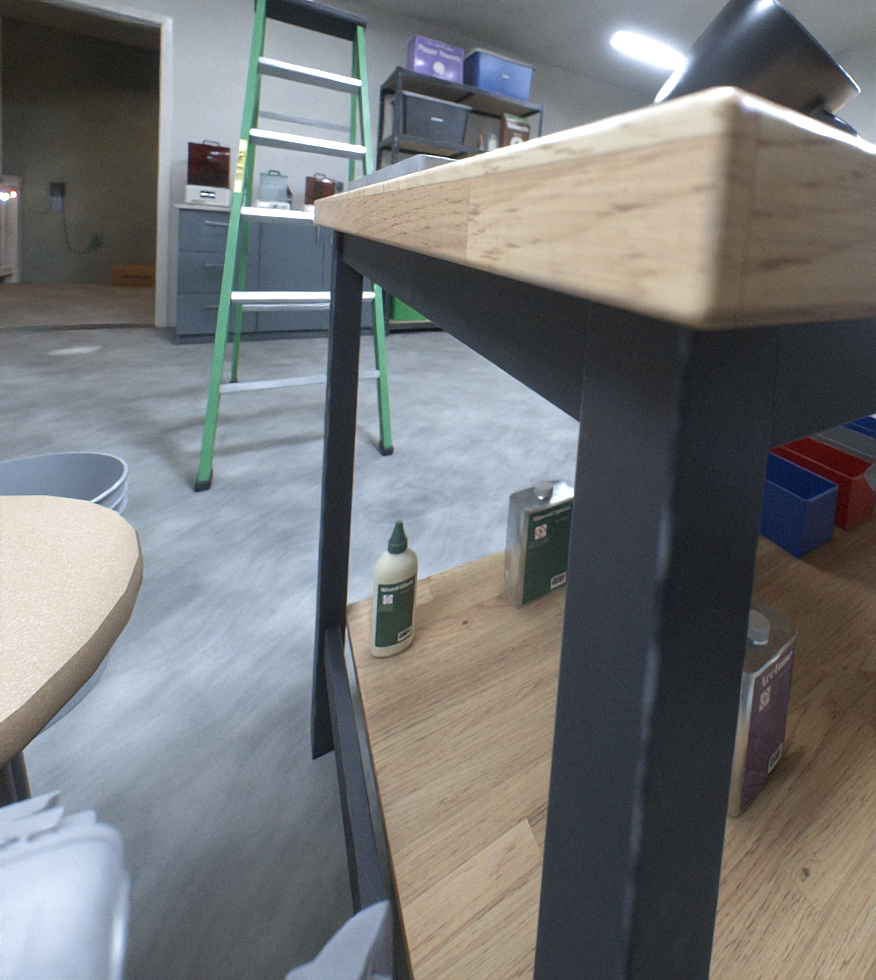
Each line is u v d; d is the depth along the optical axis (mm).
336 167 3647
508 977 386
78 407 1842
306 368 2536
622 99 5178
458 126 3600
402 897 427
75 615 266
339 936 91
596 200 90
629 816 113
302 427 1827
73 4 2802
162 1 2989
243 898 564
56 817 86
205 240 2768
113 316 3325
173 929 535
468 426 1961
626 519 117
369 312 3333
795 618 793
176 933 532
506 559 794
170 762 695
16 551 311
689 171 70
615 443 122
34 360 2321
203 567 1076
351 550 1171
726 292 69
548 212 106
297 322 3083
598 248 89
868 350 177
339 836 627
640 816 111
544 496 793
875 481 341
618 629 118
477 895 432
